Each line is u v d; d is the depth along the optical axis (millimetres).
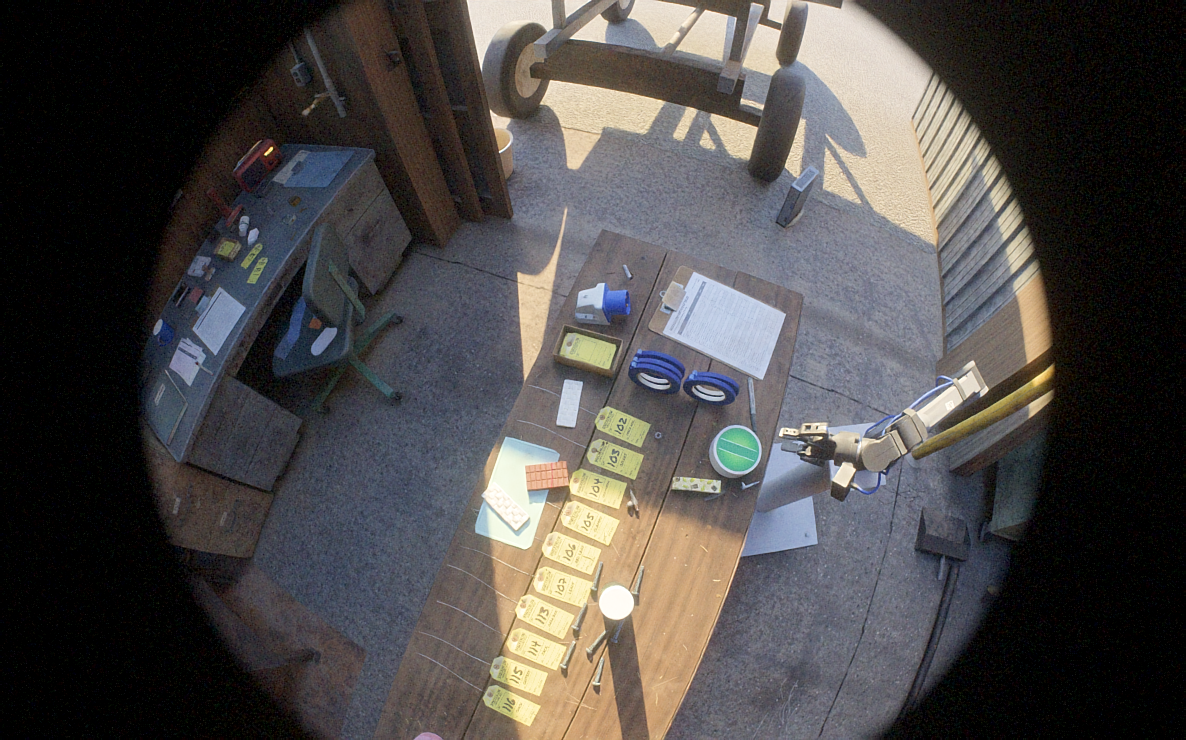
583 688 817
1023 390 1062
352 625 1574
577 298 1115
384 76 1334
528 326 2106
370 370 1899
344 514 1768
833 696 1410
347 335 1595
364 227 1805
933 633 1433
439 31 1333
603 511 970
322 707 1390
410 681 812
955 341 1902
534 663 840
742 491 978
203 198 1392
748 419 1043
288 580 1634
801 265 2231
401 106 1516
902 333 2070
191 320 1320
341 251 1475
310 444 1893
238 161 1434
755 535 1709
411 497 1803
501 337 2087
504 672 829
